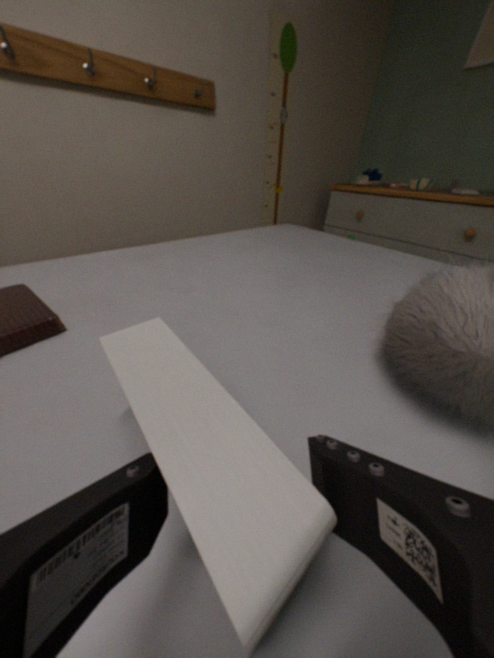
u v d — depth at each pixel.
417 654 0.092
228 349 0.237
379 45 1.126
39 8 0.492
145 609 0.099
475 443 0.163
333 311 0.307
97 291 0.332
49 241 0.674
